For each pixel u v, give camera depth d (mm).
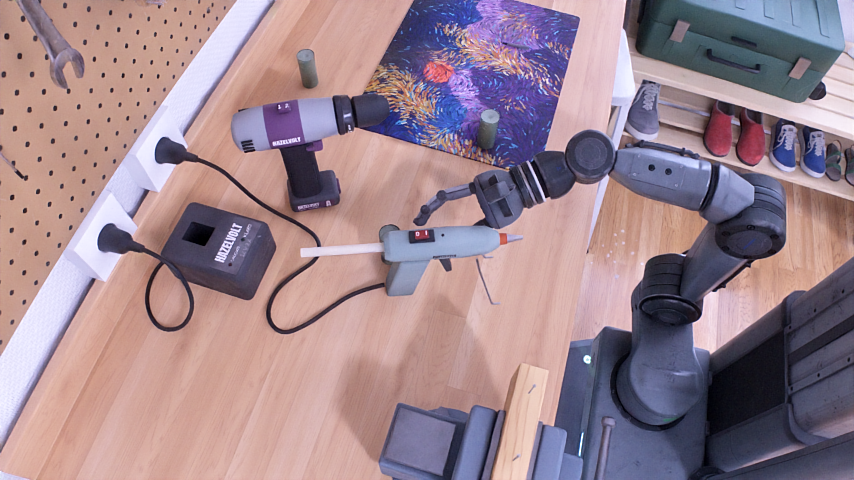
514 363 752
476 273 815
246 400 716
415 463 591
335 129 718
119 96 658
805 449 632
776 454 750
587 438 925
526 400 583
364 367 743
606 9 1112
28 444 625
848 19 1646
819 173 1796
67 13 539
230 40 918
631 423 928
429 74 1000
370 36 1048
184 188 844
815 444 621
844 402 608
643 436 919
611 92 998
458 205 870
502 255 831
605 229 1891
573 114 968
